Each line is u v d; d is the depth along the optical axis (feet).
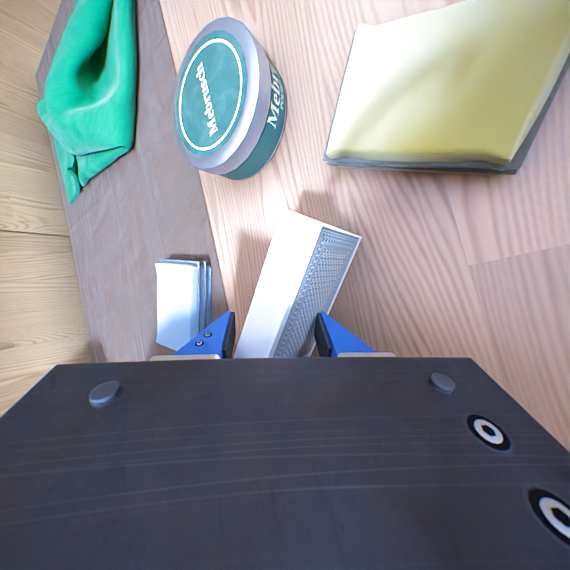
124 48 0.785
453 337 0.401
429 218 0.408
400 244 0.434
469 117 0.322
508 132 0.304
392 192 0.436
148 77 0.811
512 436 0.200
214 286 0.711
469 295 0.386
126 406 0.195
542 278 0.343
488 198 0.367
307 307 0.400
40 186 1.281
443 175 0.395
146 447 0.171
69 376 0.217
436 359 0.268
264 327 0.362
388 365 0.254
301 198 0.537
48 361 1.158
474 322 0.385
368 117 0.388
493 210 0.365
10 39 1.346
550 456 0.189
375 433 0.190
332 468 0.167
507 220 0.358
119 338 1.062
